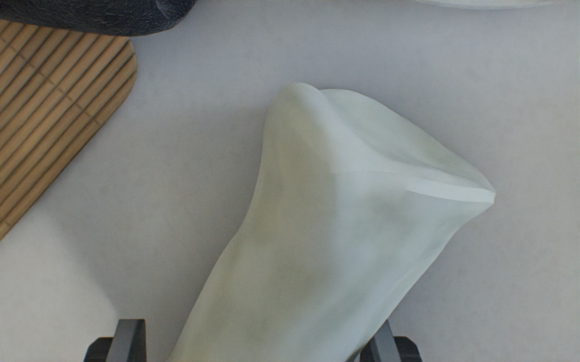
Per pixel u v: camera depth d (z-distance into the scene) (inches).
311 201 8.05
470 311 10.53
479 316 10.54
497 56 9.93
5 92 10.13
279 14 9.95
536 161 10.14
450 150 10.16
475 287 10.47
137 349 9.25
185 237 10.52
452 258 10.42
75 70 10.05
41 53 10.03
